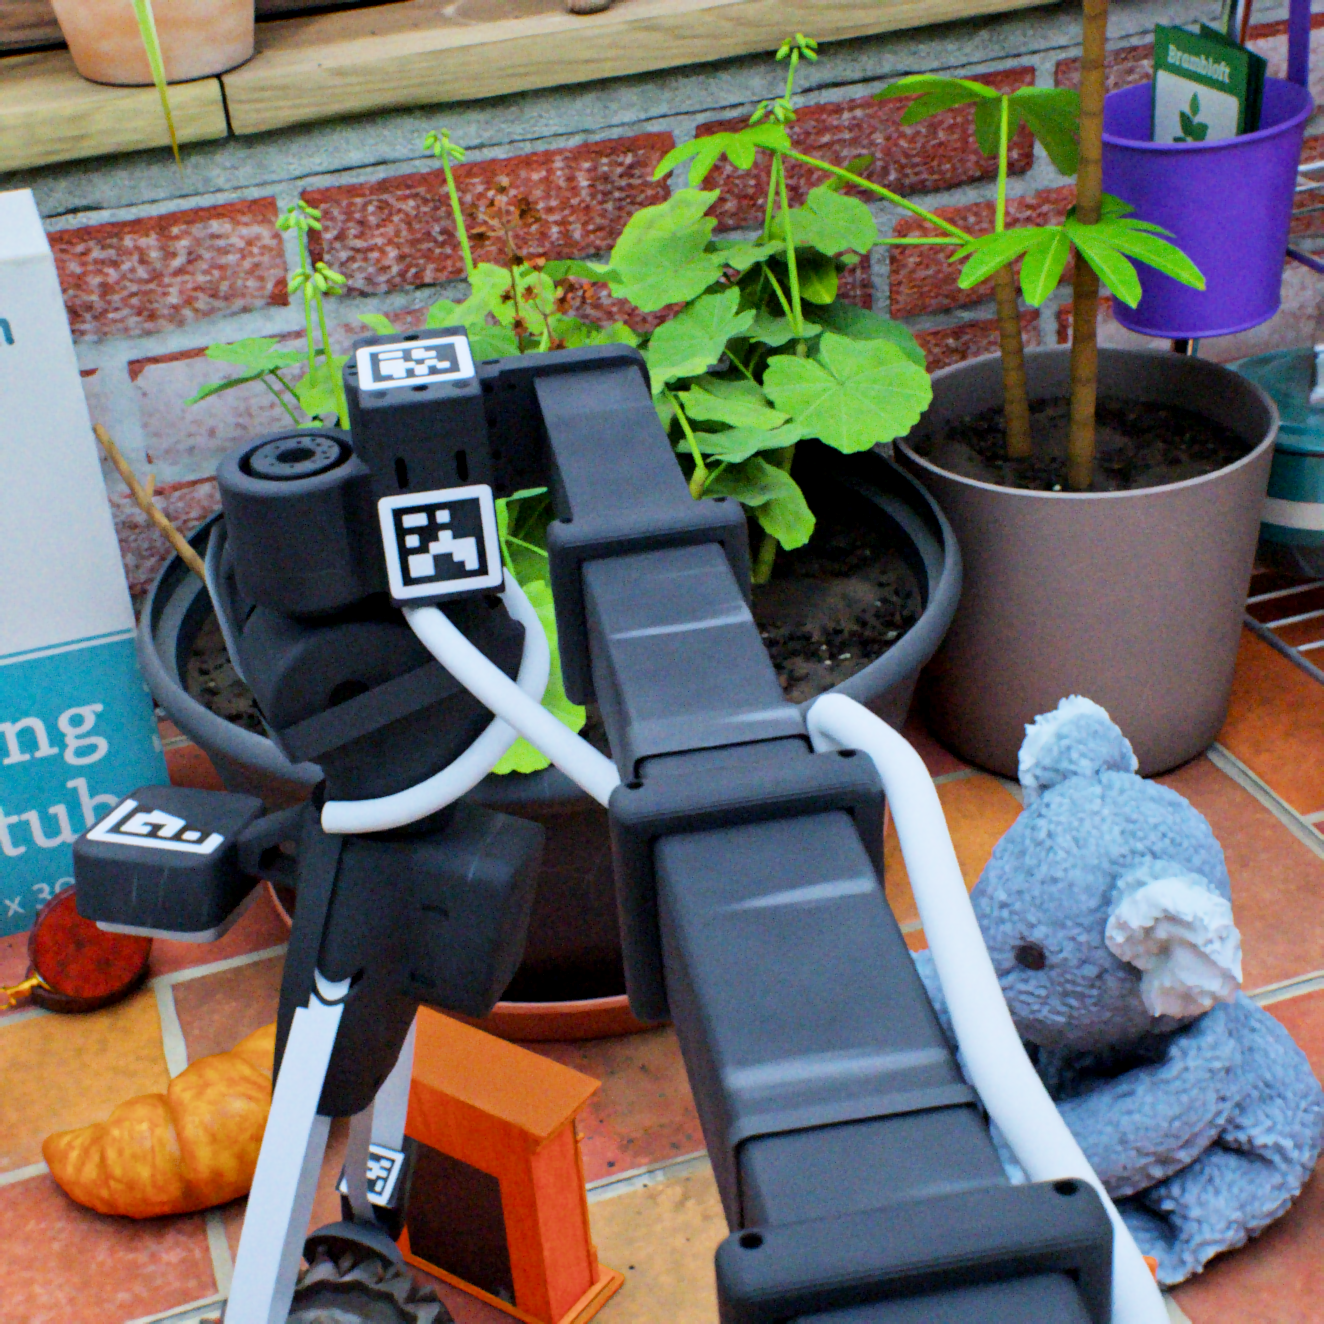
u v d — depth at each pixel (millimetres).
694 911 379
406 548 585
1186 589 1080
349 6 1266
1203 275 1069
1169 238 1062
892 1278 294
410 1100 827
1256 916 1039
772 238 1153
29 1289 888
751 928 373
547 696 877
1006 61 1275
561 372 612
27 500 1004
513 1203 817
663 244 1075
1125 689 1105
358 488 587
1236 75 1036
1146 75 1303
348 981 648
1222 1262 851
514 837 654
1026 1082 326
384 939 644
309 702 611
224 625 645
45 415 989
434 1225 857
